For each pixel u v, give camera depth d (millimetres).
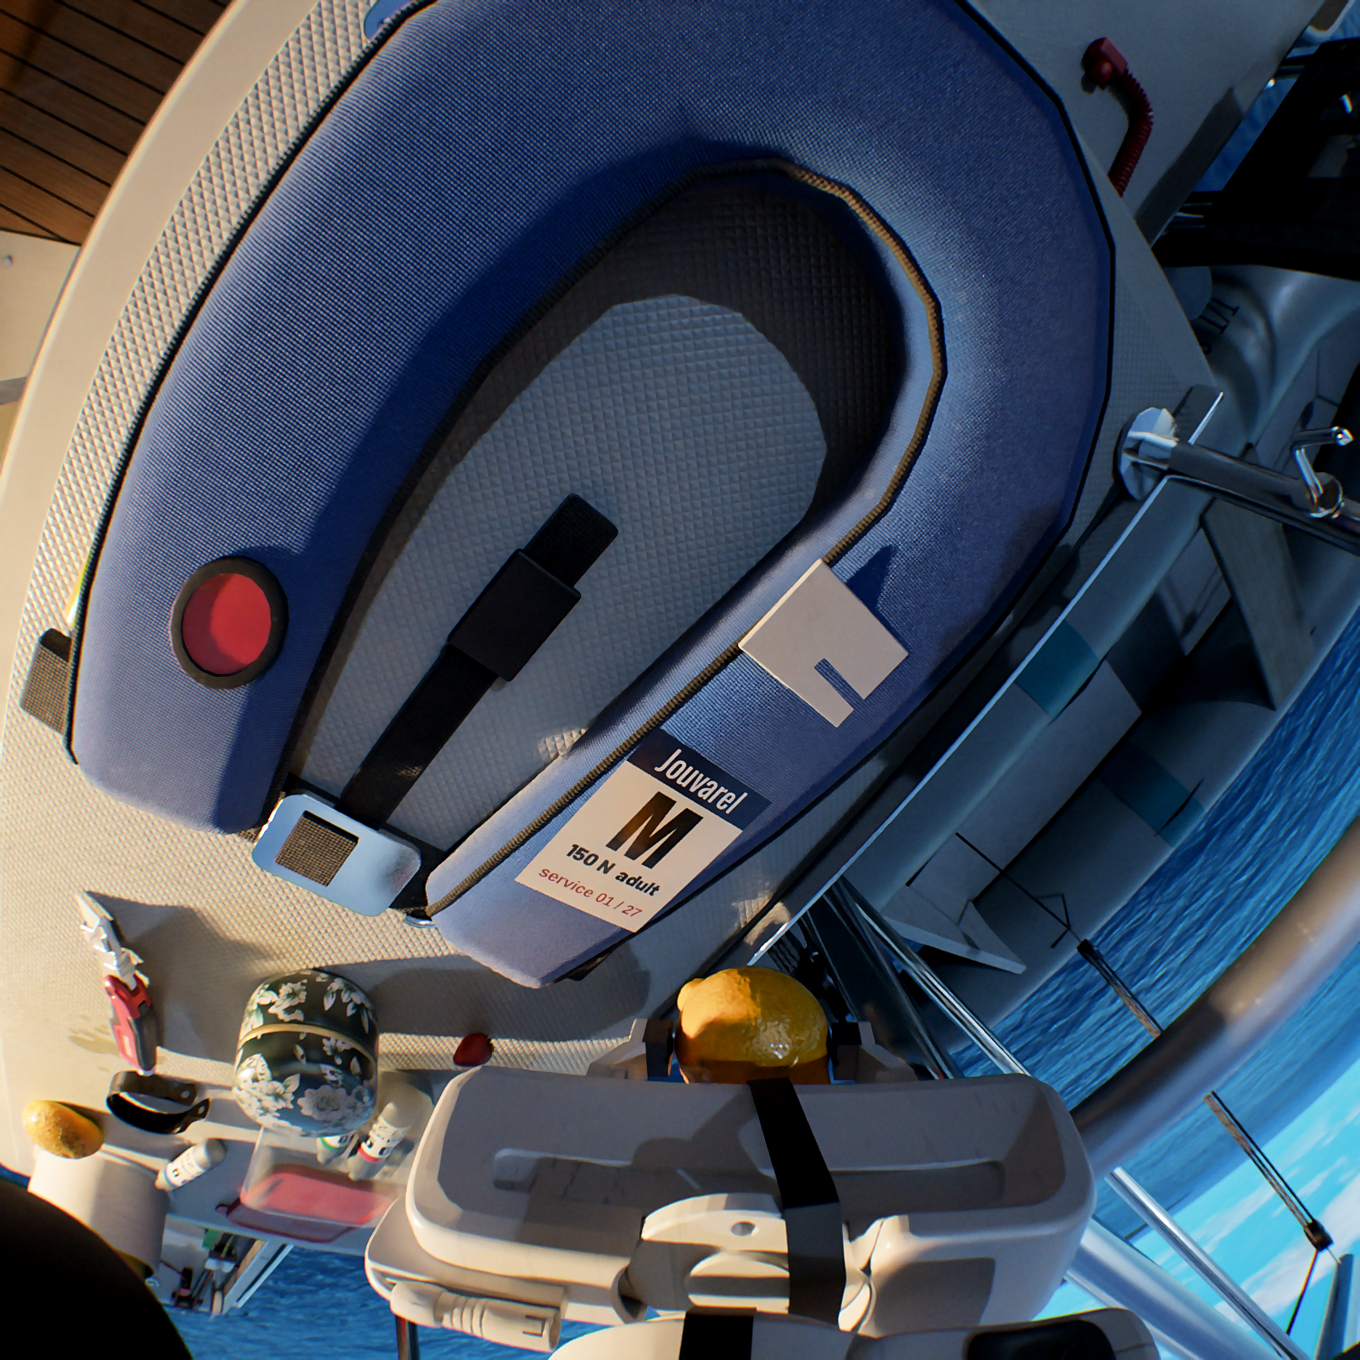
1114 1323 86
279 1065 278
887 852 1369
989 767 1321
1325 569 1573
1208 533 1198
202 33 551
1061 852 1947
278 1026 297
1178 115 358
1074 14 303
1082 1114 189
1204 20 311
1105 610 1211
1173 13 306
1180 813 1776
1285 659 1541
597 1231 136
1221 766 1732
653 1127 175
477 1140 166
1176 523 1155
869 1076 218
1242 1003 164
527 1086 191
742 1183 156
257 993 319
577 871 281
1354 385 1496
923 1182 151
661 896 303
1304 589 1609
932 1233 122
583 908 293
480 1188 148
